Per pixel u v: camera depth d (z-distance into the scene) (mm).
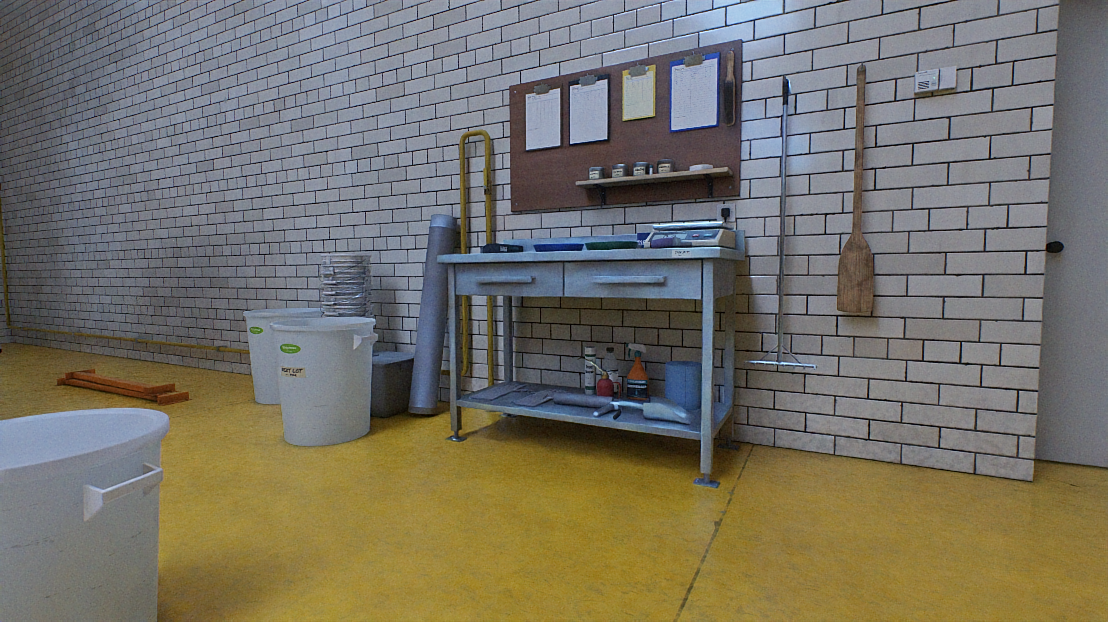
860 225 2160
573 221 2865
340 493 1970
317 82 3729
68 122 5503
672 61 2536
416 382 2996
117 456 1048
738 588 1363
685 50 2515
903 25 2128
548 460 2300
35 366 4787
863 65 2128
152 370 4543
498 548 1569
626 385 2779
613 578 1411
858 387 2280
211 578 1425
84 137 5362
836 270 2292
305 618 1256
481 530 1679
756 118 2405
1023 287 2003
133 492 1106
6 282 6413
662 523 1717
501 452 2407
